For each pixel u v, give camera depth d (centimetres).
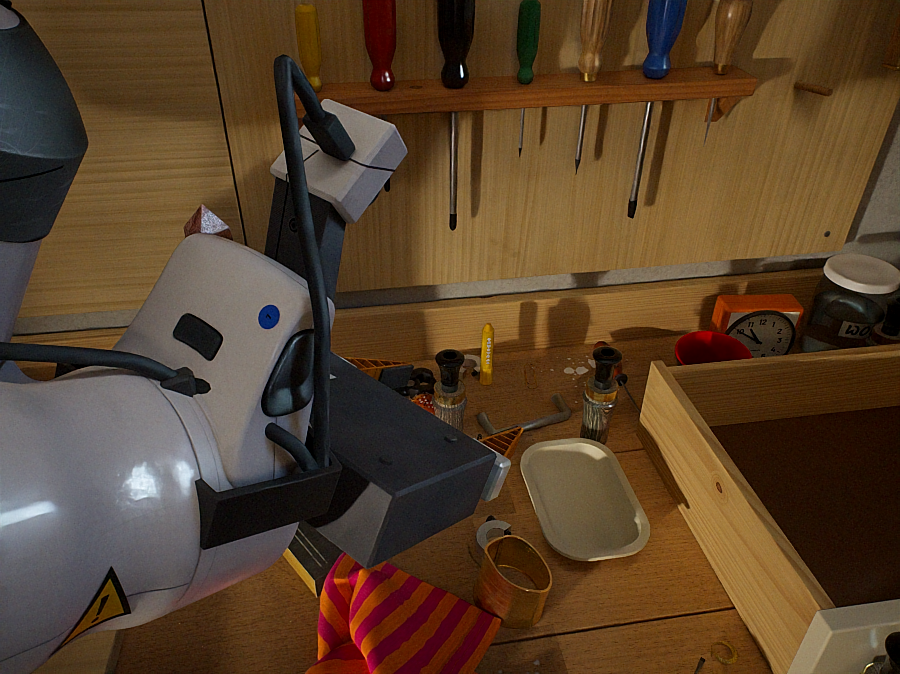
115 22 64.8
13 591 17.7
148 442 21.8
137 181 73.1
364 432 31.7
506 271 86.7
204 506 22.2
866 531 69.0
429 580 65.2
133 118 69.6
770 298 86.8
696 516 68.6
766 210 88.1
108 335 83.0
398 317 88.0
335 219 25.5
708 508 66.1
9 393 20.1
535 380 88.9
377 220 80.0
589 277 92.3
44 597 18.4
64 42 65.0
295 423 25.2
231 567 24.4
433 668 57.9
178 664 58.7
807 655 51.5
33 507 18.3
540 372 90.2
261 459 24.0
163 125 70.4
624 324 94.7
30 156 20.0
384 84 67.8
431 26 69.4
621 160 80.9
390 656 56.4
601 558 64.0
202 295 24.9
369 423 32.7
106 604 20.8
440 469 30.9
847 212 90.4
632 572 66.1
